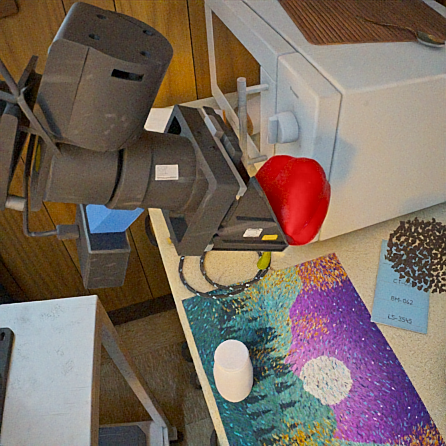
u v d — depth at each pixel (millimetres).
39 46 797
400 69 482
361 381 509
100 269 319
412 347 534
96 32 207
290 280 614
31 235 322
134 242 1318
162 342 1549
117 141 239
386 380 507
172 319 1611
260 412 491
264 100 608
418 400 486
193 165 296
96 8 226
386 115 493
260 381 517
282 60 506
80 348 597
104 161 262
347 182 561
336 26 561
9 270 1220
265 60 557
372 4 621
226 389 456
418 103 494
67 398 547
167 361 1498
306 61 500
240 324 571
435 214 685
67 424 522
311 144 496
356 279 610
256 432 475
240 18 601
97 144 234
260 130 668
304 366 527
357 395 497
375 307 574
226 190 279
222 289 609
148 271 1438
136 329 1588
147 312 1608
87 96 212
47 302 650
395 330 553
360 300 586
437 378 503
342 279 610
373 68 483
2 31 746
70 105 216
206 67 965
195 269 635
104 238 315
